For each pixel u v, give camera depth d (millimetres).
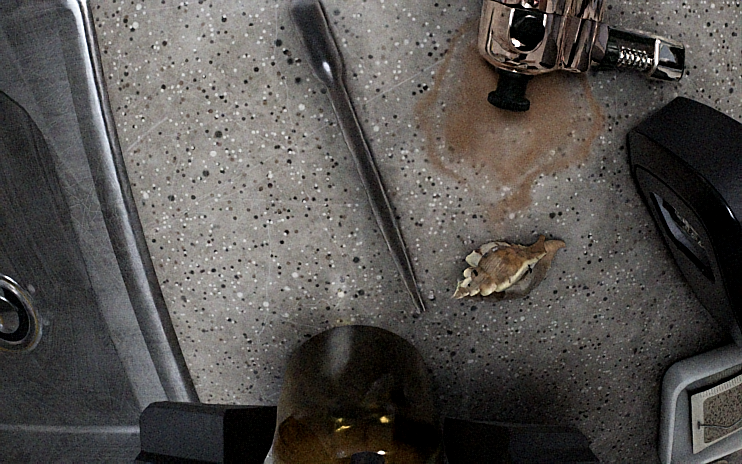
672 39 254
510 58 223
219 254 287
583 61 234
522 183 279
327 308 300
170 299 295
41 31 239
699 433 325
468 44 254
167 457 181
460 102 263
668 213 261
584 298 304
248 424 212
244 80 256
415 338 308
